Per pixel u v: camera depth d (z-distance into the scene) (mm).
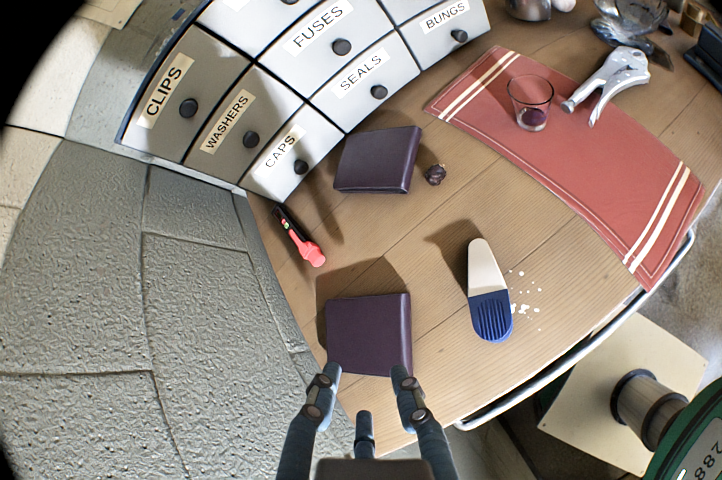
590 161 218
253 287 414
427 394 285
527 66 246
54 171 109
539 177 244
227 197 493
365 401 318
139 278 229
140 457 124
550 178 238
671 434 216
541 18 216
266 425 273
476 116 276
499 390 253
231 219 465
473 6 211
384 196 326
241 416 254
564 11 205
